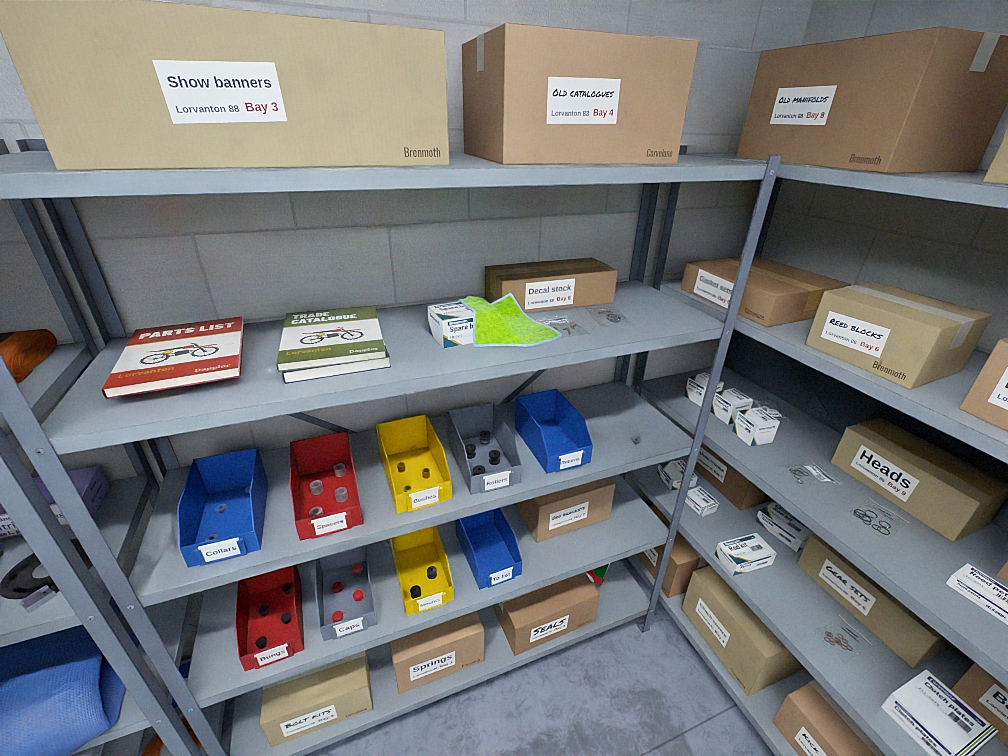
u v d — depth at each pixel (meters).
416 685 1.540
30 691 1.029
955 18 1.112
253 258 1.145
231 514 1.141
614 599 1.851
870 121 0.940
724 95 1.431
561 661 1.780
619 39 0.849
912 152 0.929
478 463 1.332
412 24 1.053
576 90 0.865
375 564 1.498
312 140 0.736
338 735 1.423
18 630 0.881
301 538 1.078
